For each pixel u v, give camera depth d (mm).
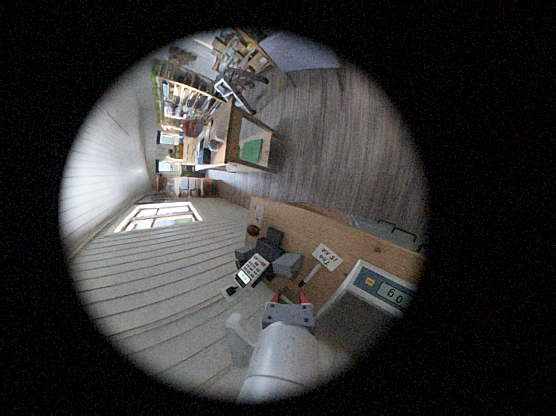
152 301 295
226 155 788
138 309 245
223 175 2580
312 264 295
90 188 521
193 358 169
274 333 73
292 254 340
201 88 1547
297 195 1156
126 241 570
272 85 1063
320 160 882
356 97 447
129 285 311
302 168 1055
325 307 218
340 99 553
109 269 327
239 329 81
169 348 172
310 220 296
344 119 598
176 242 726
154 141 2850
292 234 352
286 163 1205
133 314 217
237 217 1475
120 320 176
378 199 533
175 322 255
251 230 472
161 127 2793
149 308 264
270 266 367
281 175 1292
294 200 1195
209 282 469
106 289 239
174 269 491
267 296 430
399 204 407
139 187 2003
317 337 239
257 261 395
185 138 1363
